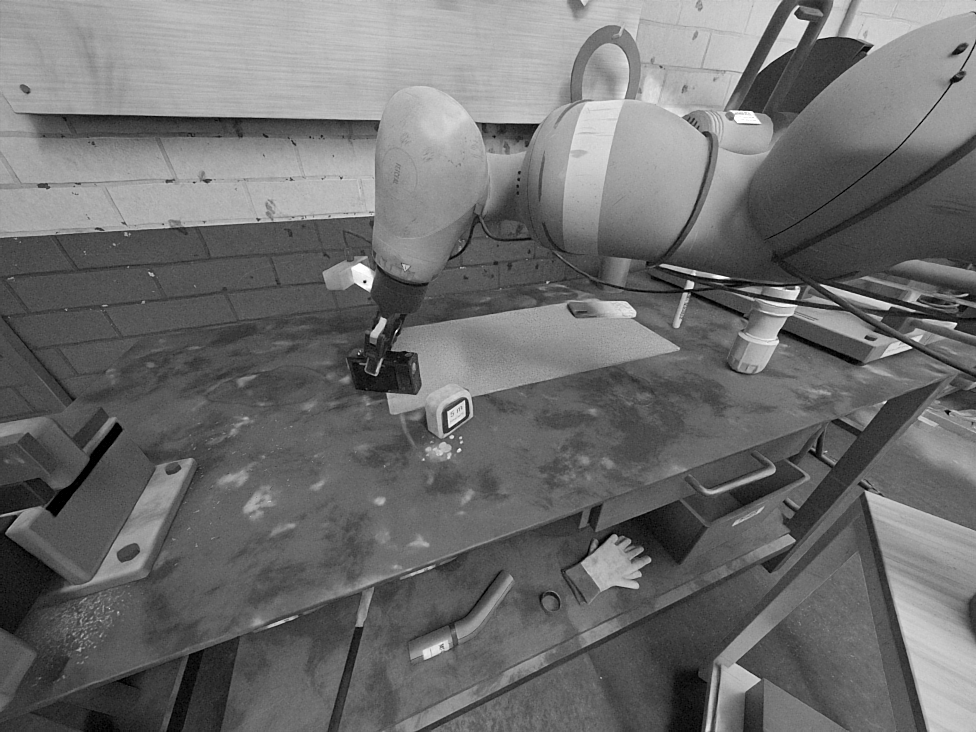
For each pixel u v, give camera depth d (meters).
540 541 1.053
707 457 0.459
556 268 1.039
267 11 0.537
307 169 0.709
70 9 0.474
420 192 0.363
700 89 0.909
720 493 0.483
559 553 1.022
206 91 0.558
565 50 0.702
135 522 0.361
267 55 0.561
